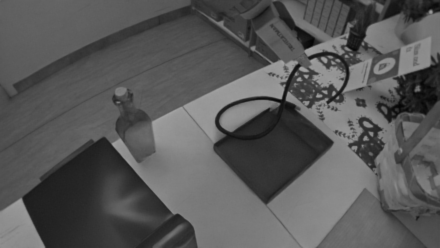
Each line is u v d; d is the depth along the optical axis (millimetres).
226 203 409
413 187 294
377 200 406
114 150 204
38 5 1498
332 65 590
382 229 379
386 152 386
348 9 1150
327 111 510
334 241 372
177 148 460
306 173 437
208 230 386
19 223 378
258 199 413
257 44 1863
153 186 422
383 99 538
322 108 514
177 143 465
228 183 426
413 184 294
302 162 438
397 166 341
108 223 172
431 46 398
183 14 2350
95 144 206
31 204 175
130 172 194
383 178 386
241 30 1921
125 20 2047
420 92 442
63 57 1921
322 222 392
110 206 179
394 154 339
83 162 197
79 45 1947
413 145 293
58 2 1570
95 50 2078
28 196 178
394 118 509
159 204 182
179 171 437
